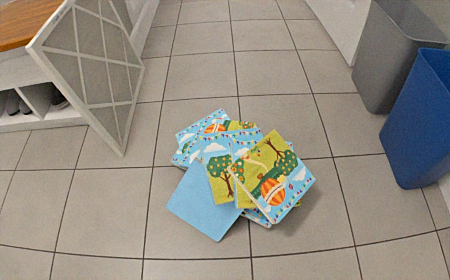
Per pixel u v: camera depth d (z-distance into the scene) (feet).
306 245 2.276
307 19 4.556
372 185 2.573
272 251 2.269
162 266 2.232
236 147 2.145
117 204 2.611
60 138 3.179
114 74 2.967
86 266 2.228
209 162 2.075
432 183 2.407
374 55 2.780
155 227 2.456
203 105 3.354
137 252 2.313
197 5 5.050
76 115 3.064
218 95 3.445
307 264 2.173
